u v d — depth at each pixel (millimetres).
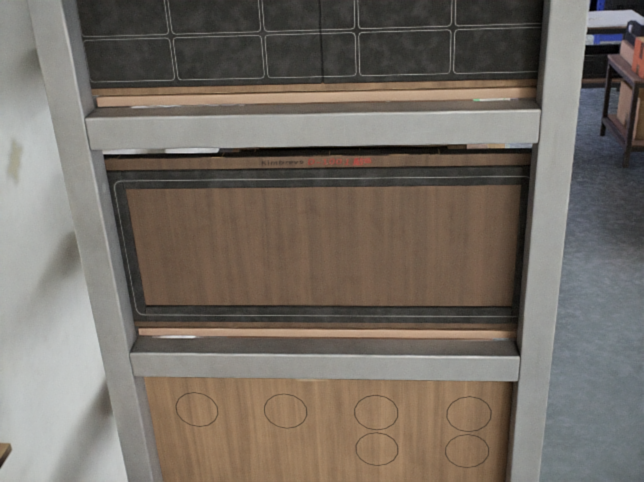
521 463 1076
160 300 1059
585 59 5443
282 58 888
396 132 874
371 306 1033
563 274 3445
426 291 1018
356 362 1022
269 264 1019
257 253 1013
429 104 883
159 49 895
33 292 1287
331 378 1037
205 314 1055
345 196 966
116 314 1018
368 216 976
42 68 874
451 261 995
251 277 1031
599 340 2980
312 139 886
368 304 1035
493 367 1007
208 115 885
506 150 931
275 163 954
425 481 1158
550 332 976
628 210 4002
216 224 999
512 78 876
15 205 1227
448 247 987
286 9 862
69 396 1427
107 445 1614
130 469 1142
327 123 876
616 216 3945
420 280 1012
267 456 1161
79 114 896
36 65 1300
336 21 863
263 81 902
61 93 886
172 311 1057
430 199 959
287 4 860
